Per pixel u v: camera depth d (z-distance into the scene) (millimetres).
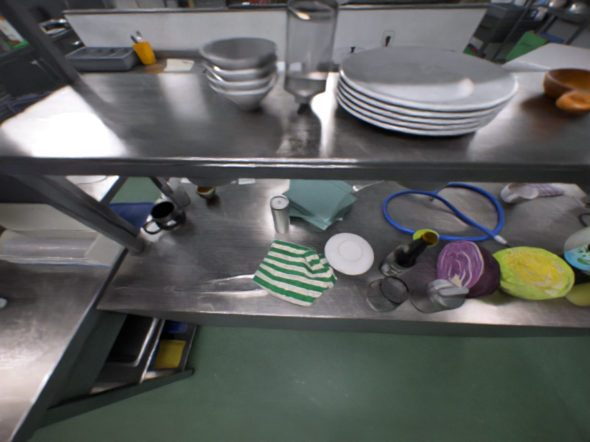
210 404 1105
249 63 273
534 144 285
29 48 2179
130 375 789
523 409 1074
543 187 794
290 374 1176
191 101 380
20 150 296
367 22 1559
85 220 483
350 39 1651
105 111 362
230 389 1141
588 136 295
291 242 674
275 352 1241
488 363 1192
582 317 528
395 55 372
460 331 793
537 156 270
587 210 733
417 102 256
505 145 285
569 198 768
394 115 266
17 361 491
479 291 484
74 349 528
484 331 744
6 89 2024
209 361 1219
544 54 1494
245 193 809
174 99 386
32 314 554
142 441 1027
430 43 1653
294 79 299
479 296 492
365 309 548
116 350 838
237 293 568
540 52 1520
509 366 1182
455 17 1517
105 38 1707
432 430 1033
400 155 275
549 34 2257
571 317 529
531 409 1074
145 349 816
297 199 695
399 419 1059
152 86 424
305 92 307
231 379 1167
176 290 572
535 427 1034
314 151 284
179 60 1668
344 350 1241
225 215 745
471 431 1029
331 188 732
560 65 1363
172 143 301
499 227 680
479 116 259
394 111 279
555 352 1219
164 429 1051
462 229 694
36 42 390
